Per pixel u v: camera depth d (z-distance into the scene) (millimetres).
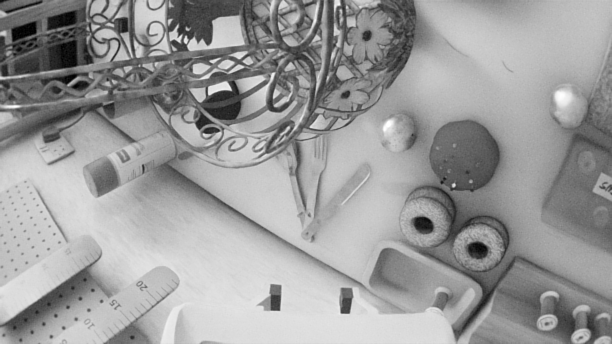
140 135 736
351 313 269
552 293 339
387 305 520
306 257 586
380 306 517
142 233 554
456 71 339
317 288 532
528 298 364
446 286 441
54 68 780
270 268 551
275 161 526
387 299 475
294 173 506
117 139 785
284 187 537
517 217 357
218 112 492
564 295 334
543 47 278
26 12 567
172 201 641
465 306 411
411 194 407
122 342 352
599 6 226
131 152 583
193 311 216
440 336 210
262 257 569
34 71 1103
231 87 509
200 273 513
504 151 341
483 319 364
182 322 202
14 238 419
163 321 422
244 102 515
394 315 234
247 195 594
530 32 280
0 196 482
